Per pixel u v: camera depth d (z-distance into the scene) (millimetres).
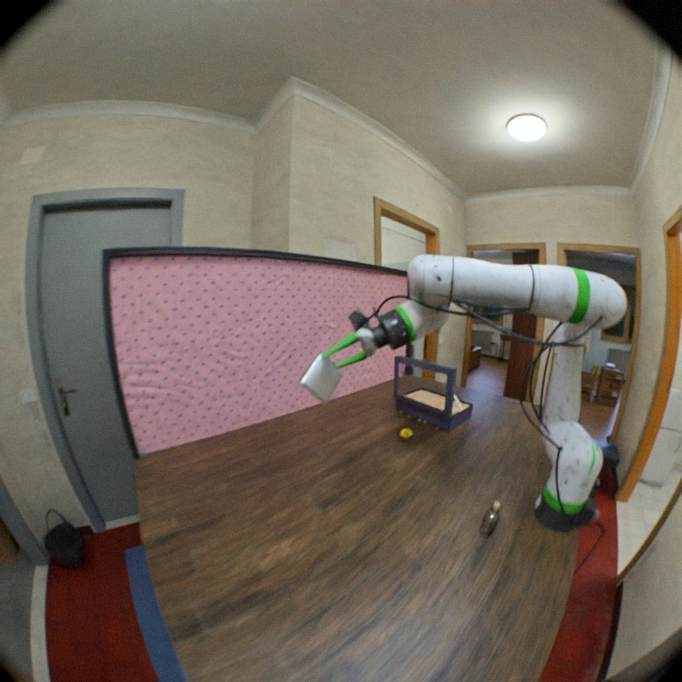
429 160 1860
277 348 1196
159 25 313
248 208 1531
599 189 1358
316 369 641
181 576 376
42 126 426
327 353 647
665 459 902
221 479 748
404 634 285
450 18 406
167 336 851
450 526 547
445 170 1999
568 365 543
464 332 2939
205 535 511
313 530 568
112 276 670
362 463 867
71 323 978
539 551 392
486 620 273
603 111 522
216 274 943
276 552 491
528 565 366
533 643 184
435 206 2136
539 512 499
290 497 691
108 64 385
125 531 1139
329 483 761
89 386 1094
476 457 844
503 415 1168
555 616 216
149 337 804
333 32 592
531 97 751
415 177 1869
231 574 413
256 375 1142
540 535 437
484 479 714
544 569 338
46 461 836
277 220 1296
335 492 718
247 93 1005
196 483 710
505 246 2373
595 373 4175
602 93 400
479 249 2622
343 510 641
